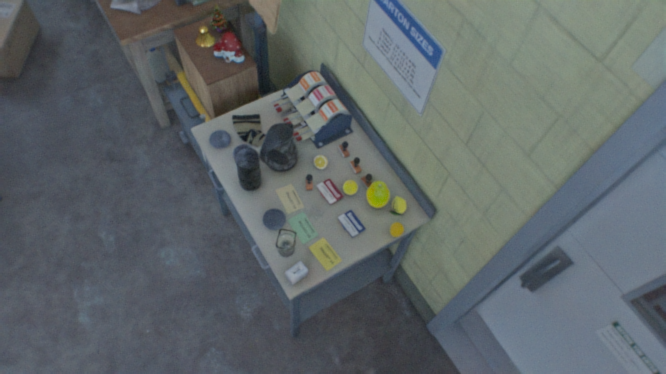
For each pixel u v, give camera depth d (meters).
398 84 2.007
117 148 3.344
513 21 1.353
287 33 2.799
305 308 2.647
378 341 2.867
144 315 2.853
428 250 2.462
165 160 3.325
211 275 2.984
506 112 1.536
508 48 1.412
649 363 1.720
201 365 2.748
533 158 1.523
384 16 1.877
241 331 2.845
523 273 2.137
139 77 3.324
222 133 2.348
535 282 2.087
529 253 1.880
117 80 3.603
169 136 3.413
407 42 1.822
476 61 1.551
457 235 2.143
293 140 2.213
